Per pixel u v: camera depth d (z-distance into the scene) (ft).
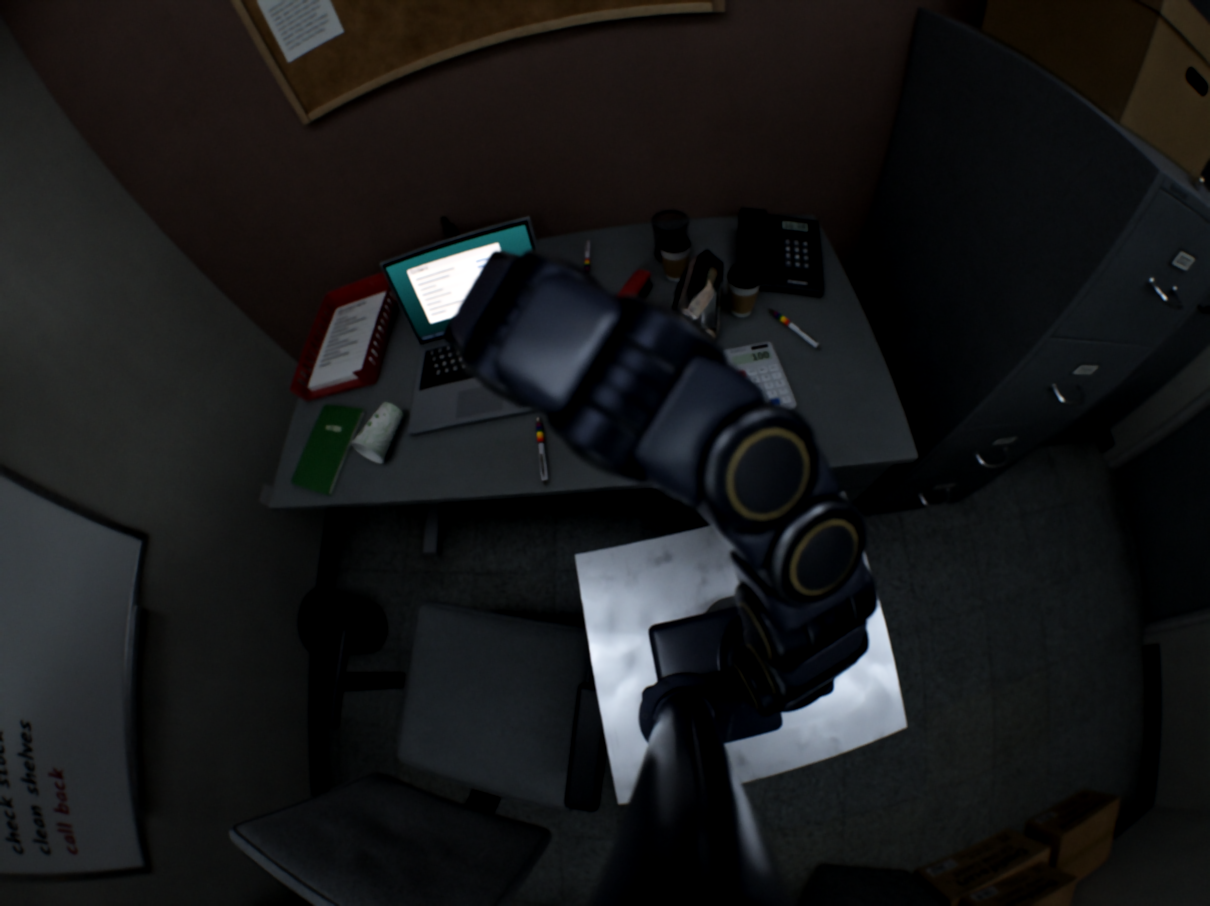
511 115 2.322
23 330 1.010
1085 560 3.348
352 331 3.206
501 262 0.635
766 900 0.169
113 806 1.036
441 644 2.957
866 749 3.274
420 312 2.735
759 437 0.517
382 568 4.930
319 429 2.853
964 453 2.740
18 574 0.937
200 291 2.960
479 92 2.125
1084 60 0.525
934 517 4.112
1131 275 0.876
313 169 2.382
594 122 2.421
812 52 1.792
